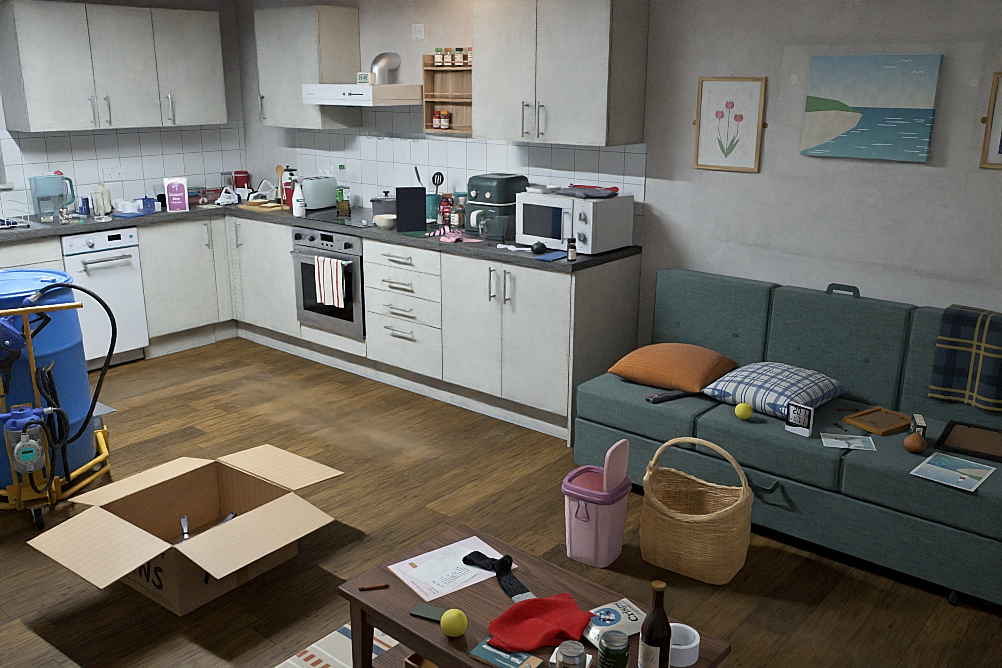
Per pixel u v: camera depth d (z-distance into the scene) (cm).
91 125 521.2
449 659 209.8
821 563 325.3
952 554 295.0
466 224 468.9
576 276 403.6
